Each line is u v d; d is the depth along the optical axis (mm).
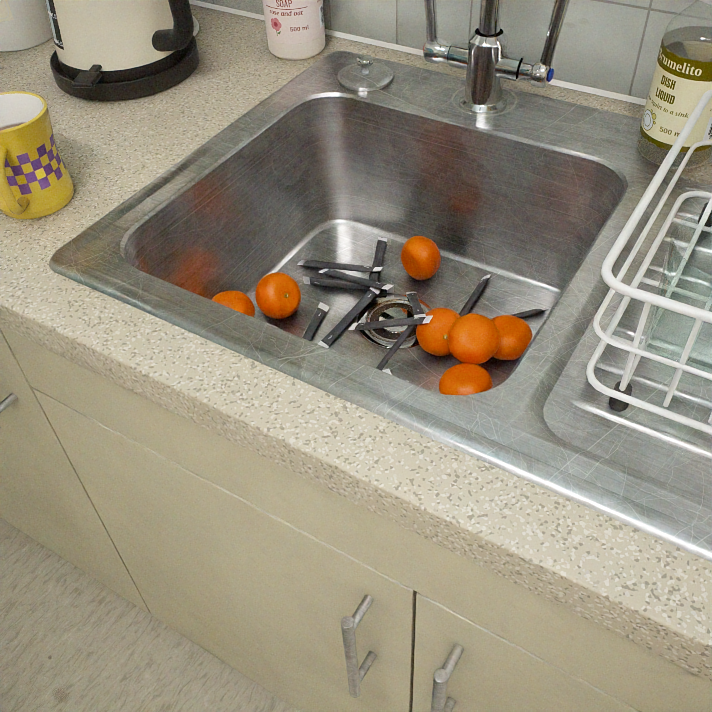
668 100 702
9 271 677
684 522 472
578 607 467
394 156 898
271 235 909
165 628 1377
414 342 833
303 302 889
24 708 1288
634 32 801
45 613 1406
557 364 574
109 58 869
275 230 913
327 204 977
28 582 1452
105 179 777
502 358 796
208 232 808
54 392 800
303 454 530
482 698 717
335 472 522
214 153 800
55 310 638
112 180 776
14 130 668
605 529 474
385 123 877
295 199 929
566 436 531
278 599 847
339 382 563
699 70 670
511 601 566
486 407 543
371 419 543
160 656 1342
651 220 578
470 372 751
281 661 1002
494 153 824
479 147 830
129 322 624
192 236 788
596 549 464
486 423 533
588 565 457
